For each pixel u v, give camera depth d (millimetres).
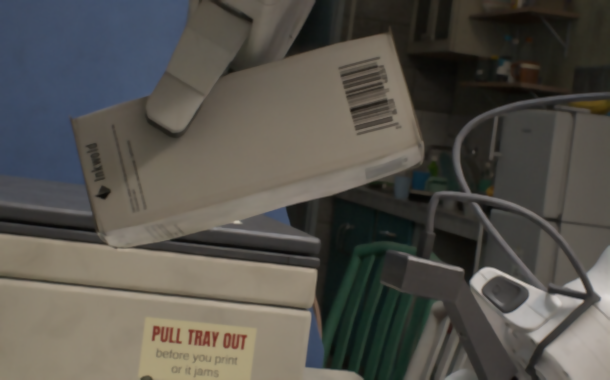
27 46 1718
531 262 4888
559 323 1046
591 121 4851
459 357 2181
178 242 1168
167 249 1163
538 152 4941
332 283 7429
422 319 2984
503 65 6598
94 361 1157
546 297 1063
